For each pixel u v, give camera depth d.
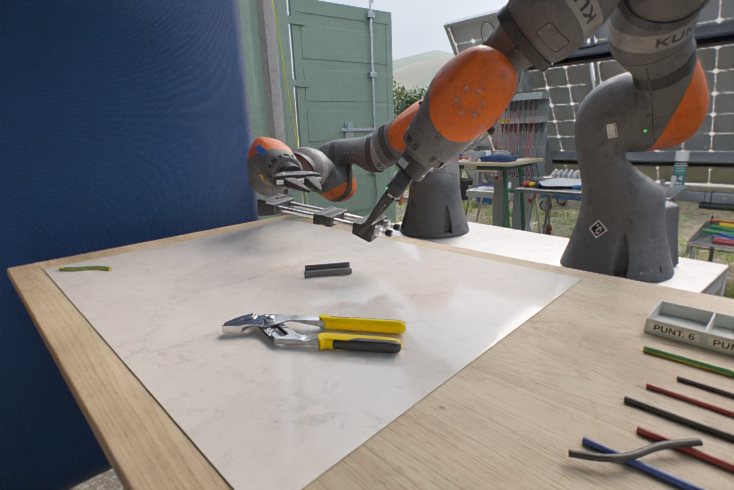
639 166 3.134
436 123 0.678
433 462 0.340
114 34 1.060
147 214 1.200
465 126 0.672
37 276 0.860
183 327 0.598
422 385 0.441
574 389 0.428
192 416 0.405
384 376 0.460
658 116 0.833
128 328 0.601
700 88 0.799
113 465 0.362
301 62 3.894
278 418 0.398
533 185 2.557
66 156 1.058
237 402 0.424
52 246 1.082
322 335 0.521
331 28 4.000
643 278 0.903
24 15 0.956
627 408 0.396
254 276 0.805
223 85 1.292
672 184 2.291
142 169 1.167
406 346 0.522
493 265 0.818
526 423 0.381
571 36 0.619
